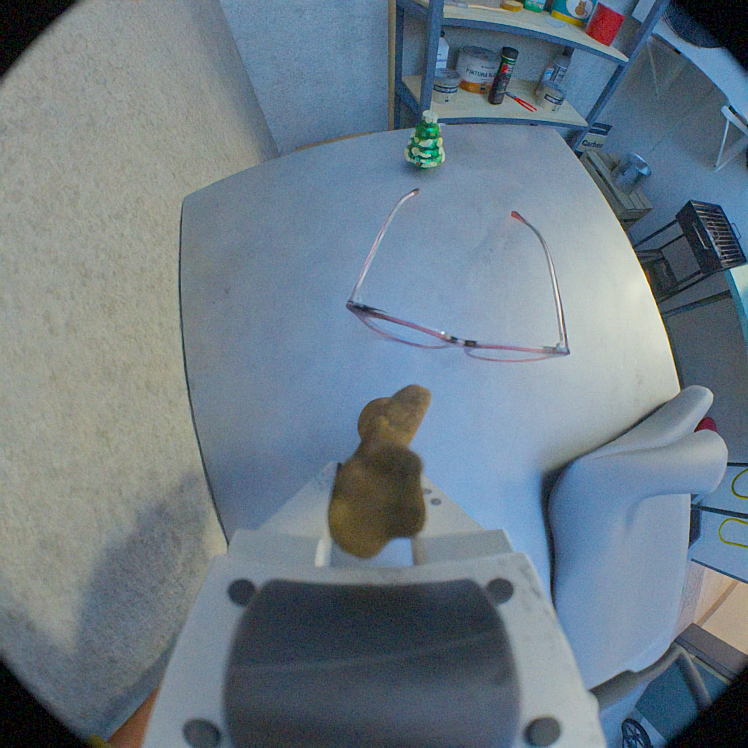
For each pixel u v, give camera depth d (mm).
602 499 149
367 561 182
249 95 600
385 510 51
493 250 212
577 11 313
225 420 199
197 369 205
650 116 660
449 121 753
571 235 214
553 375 197
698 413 142
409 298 208
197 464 192
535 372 198
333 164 229
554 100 663
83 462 92
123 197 144
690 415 144
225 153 379
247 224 222
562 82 749
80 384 102
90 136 94
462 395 197
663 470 133
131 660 58
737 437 689
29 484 56
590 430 190
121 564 89
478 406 196
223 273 216
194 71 241
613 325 201
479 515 185
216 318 211
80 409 99
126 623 71
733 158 356
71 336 99
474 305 206
